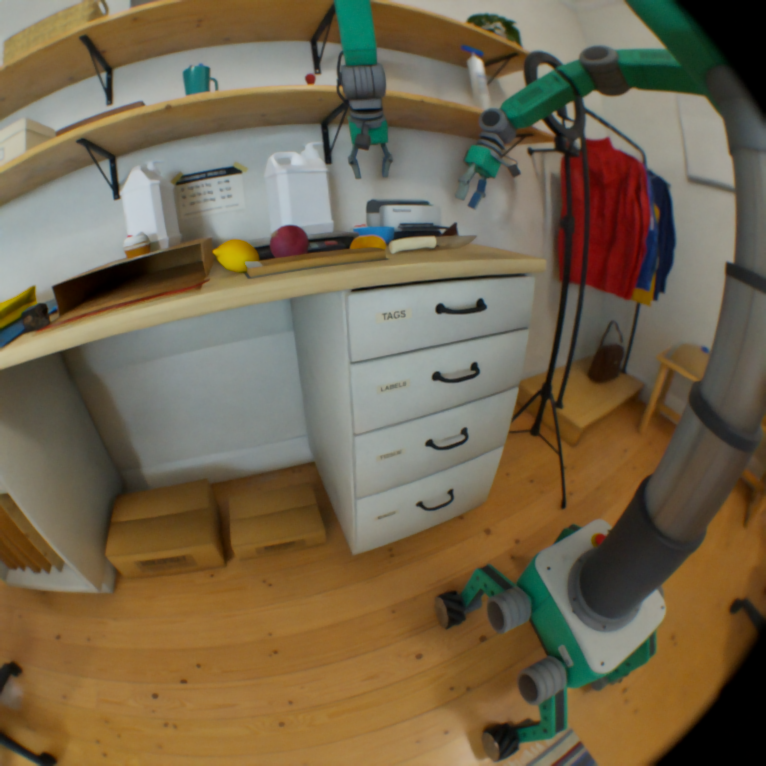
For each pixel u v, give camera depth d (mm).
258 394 1206
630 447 1057
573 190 971
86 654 562
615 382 1348
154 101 684
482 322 599
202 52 639
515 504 1004
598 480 970
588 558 393
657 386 978
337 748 389
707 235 639
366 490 713
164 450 1205
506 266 547
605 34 525
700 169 502
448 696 475
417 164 976
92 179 739
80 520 776
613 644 231
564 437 1226
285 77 748
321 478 1270
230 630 725
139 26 408
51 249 786
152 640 665
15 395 609
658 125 635
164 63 624
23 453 595
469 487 836
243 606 802
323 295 637
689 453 189
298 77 757
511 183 1078
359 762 345
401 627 697
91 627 658
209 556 895
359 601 796
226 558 968
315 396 954
